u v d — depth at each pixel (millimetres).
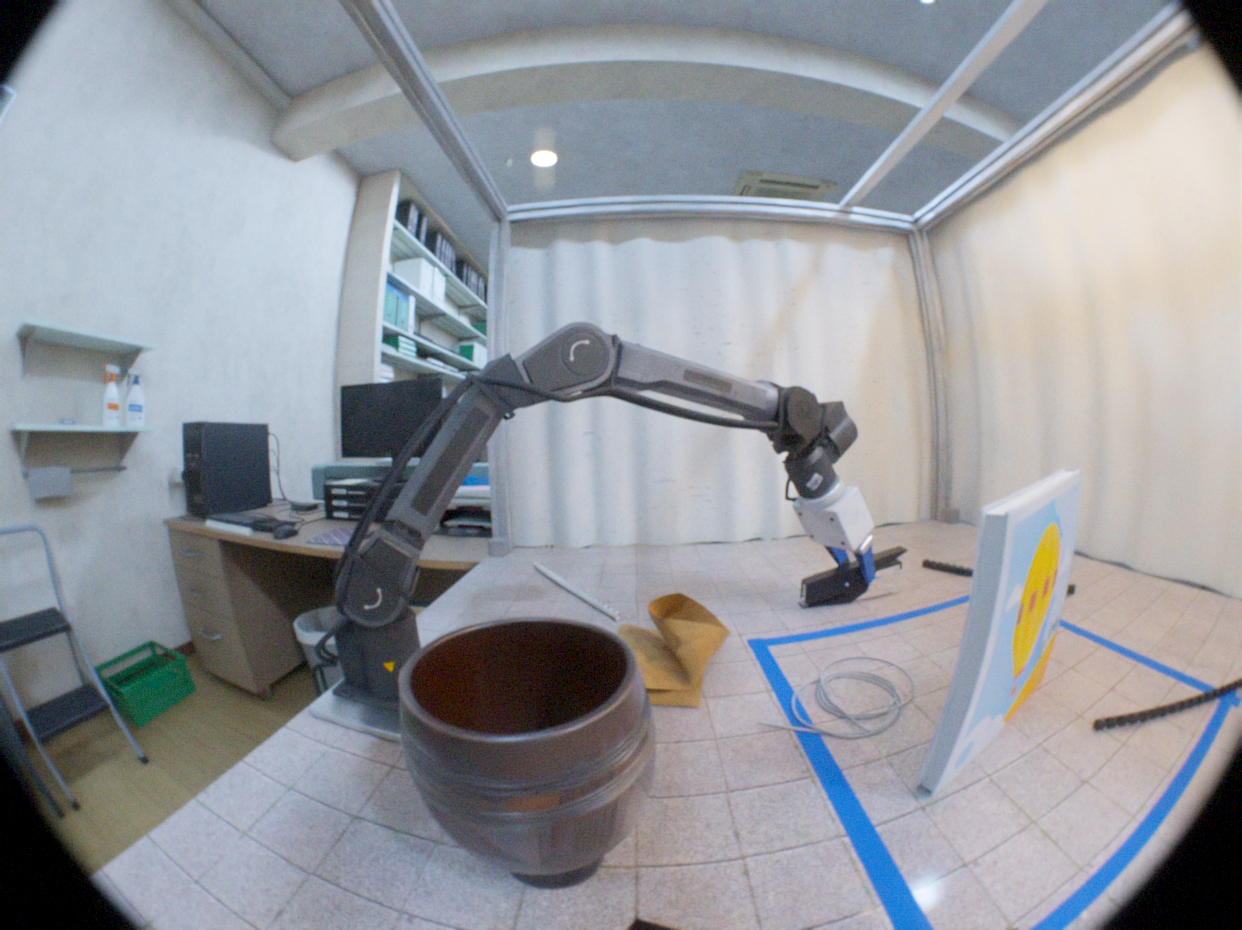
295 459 2237
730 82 1756
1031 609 181
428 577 1662
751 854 156
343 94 1626
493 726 211
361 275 2758
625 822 128
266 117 1525
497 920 107
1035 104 1372
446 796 111
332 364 2676
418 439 315
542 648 225
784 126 2494
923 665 324
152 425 1117
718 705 335
